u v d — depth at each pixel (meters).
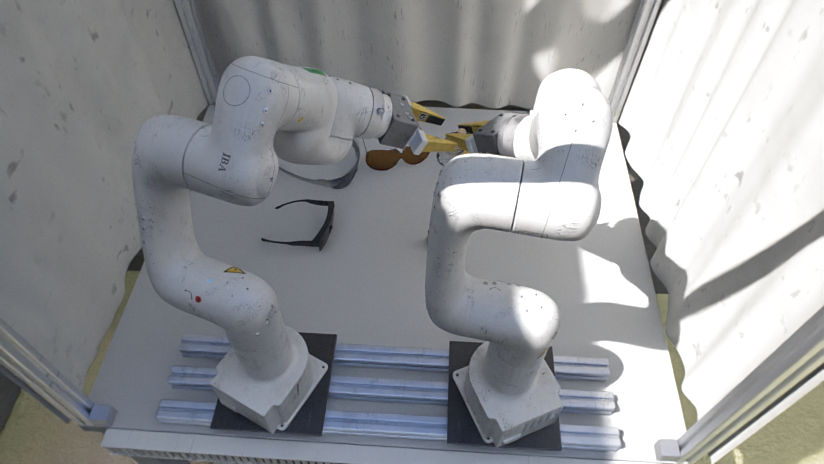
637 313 1.092
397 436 0.939
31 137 0.850
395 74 1.385
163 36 1.226
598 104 0.588
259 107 0.616
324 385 0.964
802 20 0.718
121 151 1.094
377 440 0.945
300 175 1.305
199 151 0.634
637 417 0.970
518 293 0.743
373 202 1.257
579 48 1.320
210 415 0.938
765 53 0.800
